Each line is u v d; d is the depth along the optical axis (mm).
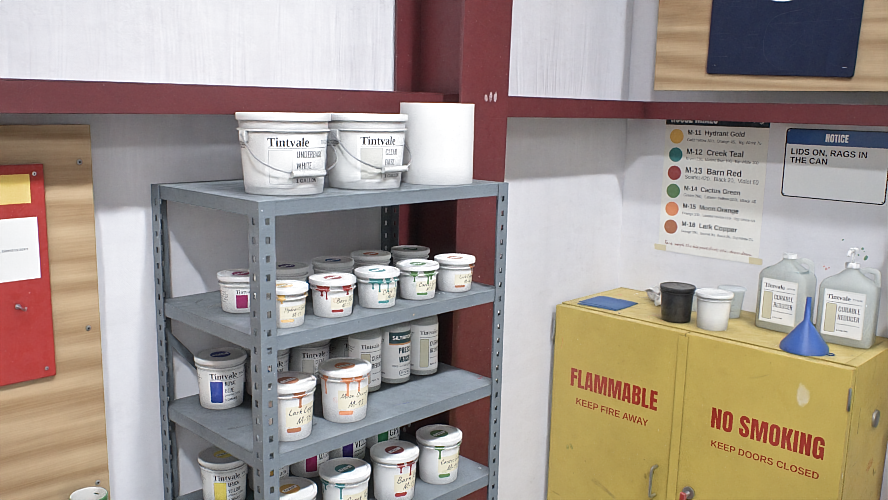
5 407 1724
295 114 1688
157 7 1907
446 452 2173
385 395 2110
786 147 2930
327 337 1789
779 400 2568
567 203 3161
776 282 2782
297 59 2202
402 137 1924
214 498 2023
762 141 2990
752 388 2627
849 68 2546
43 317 1744
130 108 1691
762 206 3017
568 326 3120
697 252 3221
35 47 1729
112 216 1899
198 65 2001
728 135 3079
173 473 2073
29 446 1771
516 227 2960
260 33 2111
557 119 3046
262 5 2104
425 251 2241
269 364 1685
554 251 3143
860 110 2558
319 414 1970
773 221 2995
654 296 3196
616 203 3406
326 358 2190
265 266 1646
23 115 1730
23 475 1769
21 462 1763
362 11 2336
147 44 1903
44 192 1712
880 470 2767
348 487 1938
